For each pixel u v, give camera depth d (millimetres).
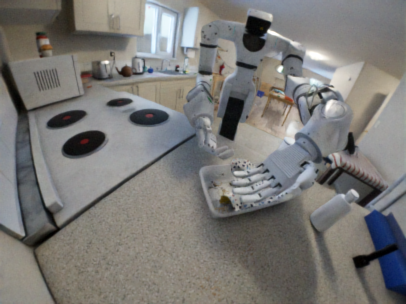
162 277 160
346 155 1120
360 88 2056
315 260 199
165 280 157
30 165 213
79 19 700
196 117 406
